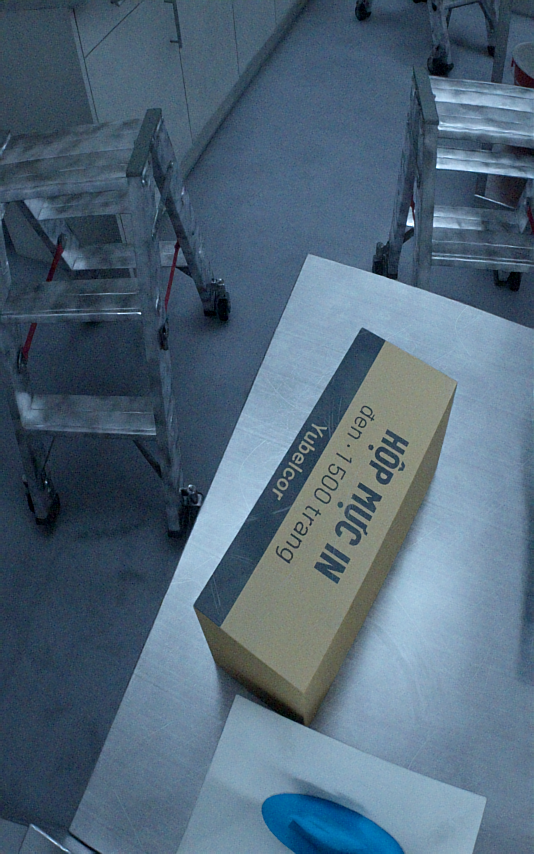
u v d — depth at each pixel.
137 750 0.508
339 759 0.432
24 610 1.553
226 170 2.367
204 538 0.605
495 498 0.595
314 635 0.427
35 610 1.552
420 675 0.519
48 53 1.502
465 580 0.558
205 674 0.539
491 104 1.207
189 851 0.406
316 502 0.477
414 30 2.895
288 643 0.426
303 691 0.408
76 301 1.326
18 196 1.191
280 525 0.471
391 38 2.852
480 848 0.437
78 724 1.397
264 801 0.428
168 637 0.558
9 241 2.275
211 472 1.714
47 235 1.561
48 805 1.298
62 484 1.735
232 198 2.276
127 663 1.468
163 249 1.737
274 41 2.847
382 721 0.503
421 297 0.732
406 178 1.503
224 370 1.881
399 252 1.841
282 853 0.401
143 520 1.659
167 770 0.498
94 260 1.746
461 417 0.645
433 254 1.304
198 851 0.406
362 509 0.471
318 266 0.770
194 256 1.650
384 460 0.489
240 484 0.630
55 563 1.615
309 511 0.474
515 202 1.868
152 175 1.221
